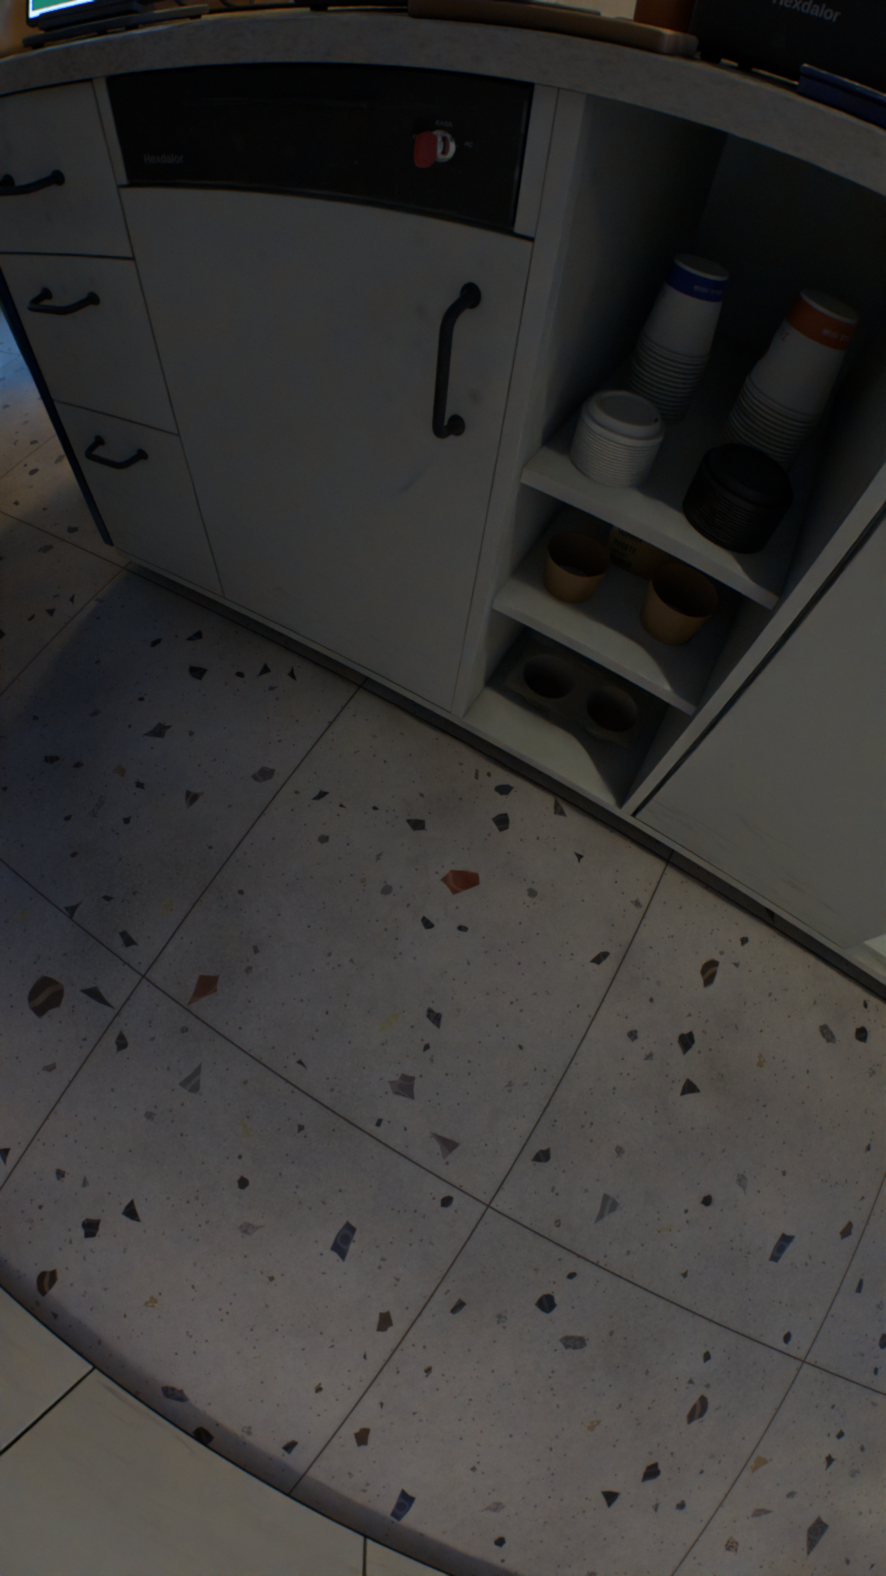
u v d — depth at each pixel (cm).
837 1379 67.0
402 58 23.6
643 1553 58.2
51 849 96.5
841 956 92.3
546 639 100.8
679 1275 75.0
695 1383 68.7
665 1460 64.2
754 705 59.1
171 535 94.1
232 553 89.8
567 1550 59.1
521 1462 65.0
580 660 99.5
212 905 93.9
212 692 107.5
